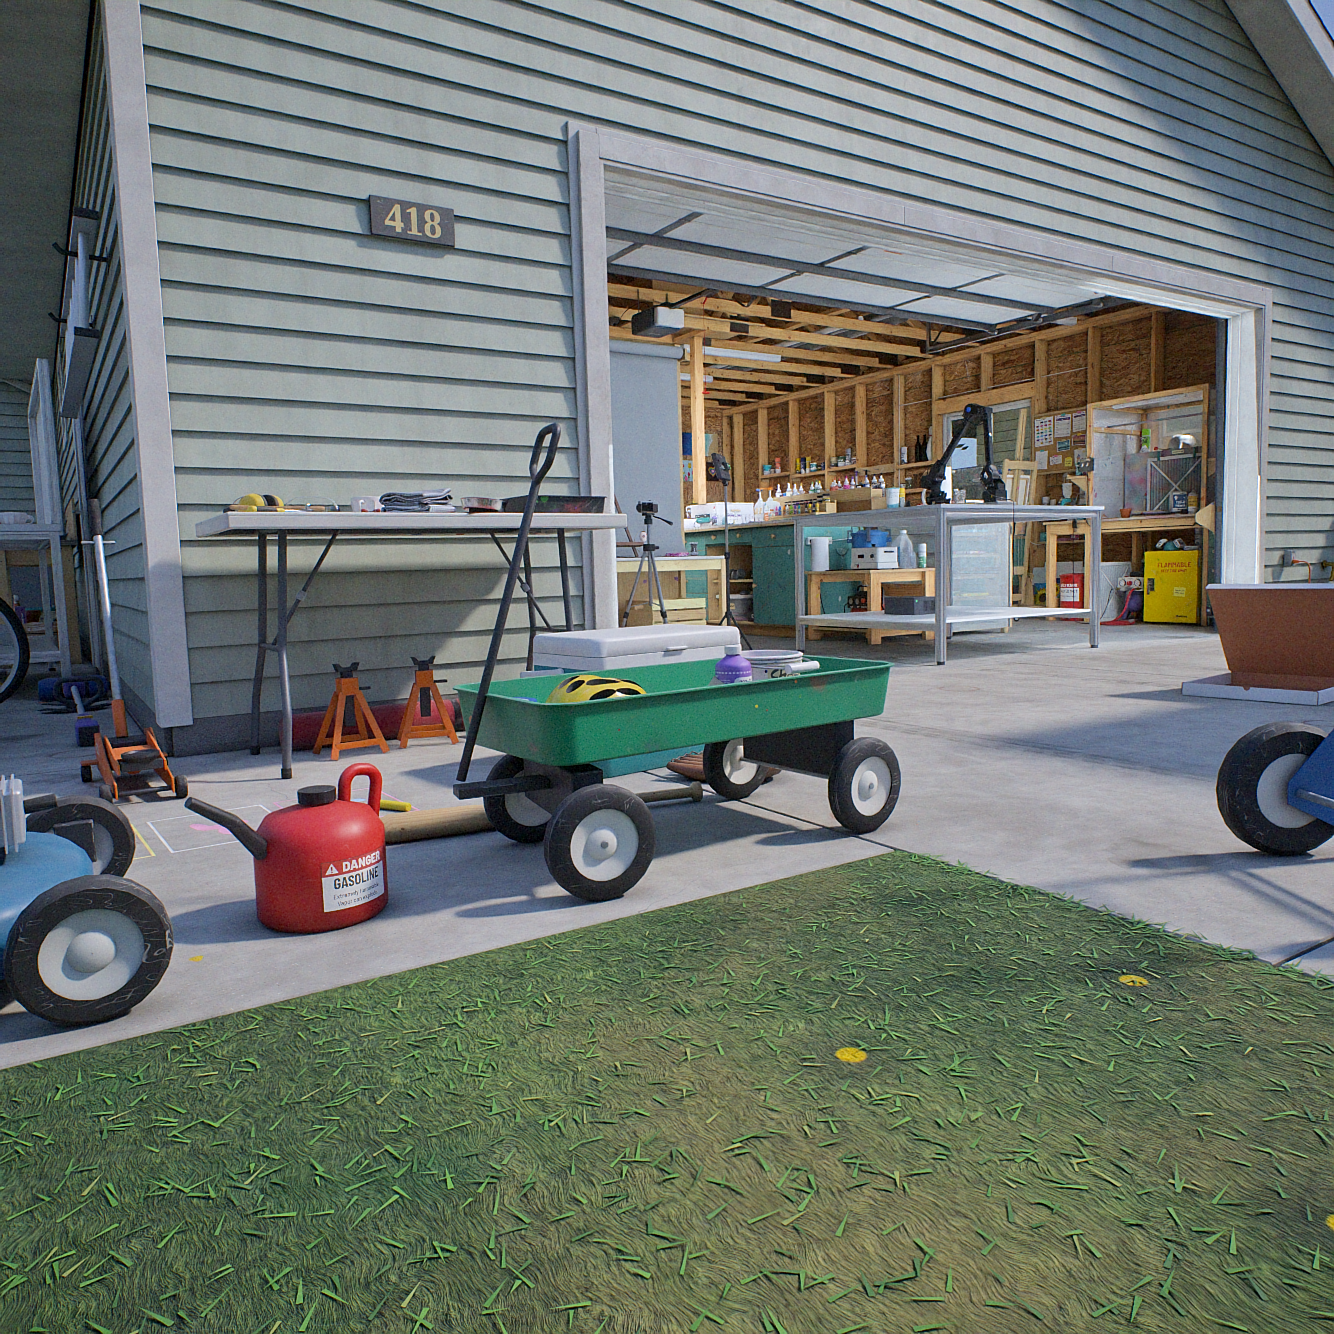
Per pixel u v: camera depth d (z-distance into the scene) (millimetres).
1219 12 5961
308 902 1567
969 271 6561
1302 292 6710
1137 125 5630
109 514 4567
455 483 3622
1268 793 1818
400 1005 1307
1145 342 8754
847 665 2247
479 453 3663
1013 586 9374
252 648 3289
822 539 7090
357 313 3396
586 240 3797
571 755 1667
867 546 7127
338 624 3428
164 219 3066
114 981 1285
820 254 6121
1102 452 9181
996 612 5979
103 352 4061
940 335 9791
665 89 3977
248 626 3273
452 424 3599
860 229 4659
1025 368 9812
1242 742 1826
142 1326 755
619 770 2702
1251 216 6300
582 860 1673
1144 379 8788
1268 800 1820
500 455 3707
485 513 2997
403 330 3479
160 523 3102
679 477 6484
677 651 2805
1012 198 5115
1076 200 5381
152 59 3022
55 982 1249
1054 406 9570
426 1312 764
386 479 3488
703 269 6397
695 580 8420
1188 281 5926
